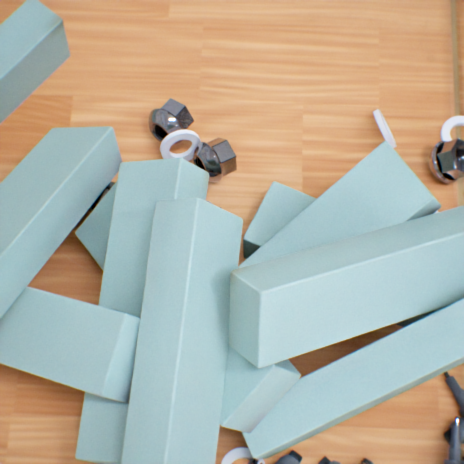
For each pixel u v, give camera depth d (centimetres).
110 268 61.3
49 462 64.2
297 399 60.6
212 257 58.1
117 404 58.8
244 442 64.7
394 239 59.6
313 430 60.6
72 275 68.5
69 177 64.2
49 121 72.4
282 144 71.9
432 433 64.9
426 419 65.2
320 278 56.2
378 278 58.3
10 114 72.5
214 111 72.8
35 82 72.6
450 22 75.4
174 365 55.7
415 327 60.2
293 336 56.6
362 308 58.5
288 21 75.3
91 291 68.1
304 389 60.7
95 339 57.2
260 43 74.7
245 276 55.8
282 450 64.0
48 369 58.3
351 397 60.2
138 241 60.7
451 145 69.1
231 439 64.7
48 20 70.6
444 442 64.7
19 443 64.6
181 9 75.7
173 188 60.4
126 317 56.7
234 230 59.7
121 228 61.6
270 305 55.0
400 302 59.8
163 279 57.2
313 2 75.9
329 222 62.8
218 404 58.2
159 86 73.4
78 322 58.1
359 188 62.6
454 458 62.8
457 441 63.0
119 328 56.6
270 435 60.6
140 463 55.4
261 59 74.2
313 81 73.6
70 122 72.4
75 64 74.0
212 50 74.5
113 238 61.7
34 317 59.7
